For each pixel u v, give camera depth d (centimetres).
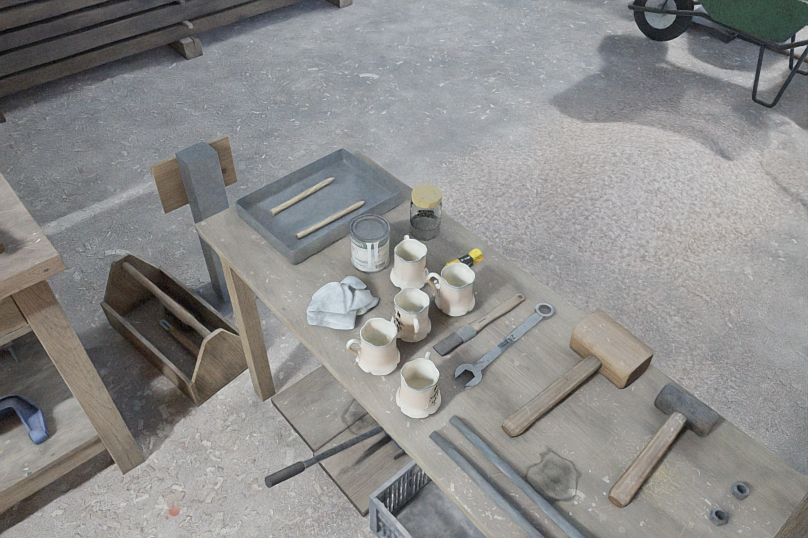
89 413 164.6
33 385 181.5
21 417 170.8
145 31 336.0
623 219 263.6
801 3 296.2
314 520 179.8
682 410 118.7
